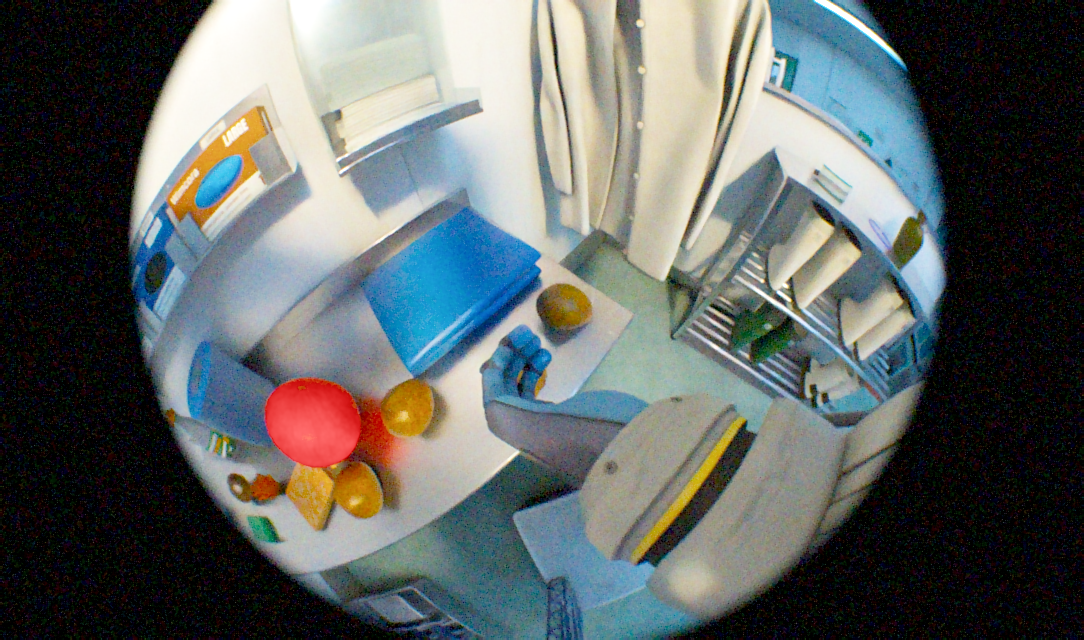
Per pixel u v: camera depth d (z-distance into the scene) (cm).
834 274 38.8
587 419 6.6
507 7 37.3
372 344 35.6
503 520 59.8
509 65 48.3
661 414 5.3
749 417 75.8
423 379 31.9
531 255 41.2
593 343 35.5
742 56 19.2
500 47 43.5
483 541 51.0
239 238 20.4
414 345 30.1
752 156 70.0
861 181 31.0
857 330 32.0
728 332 100.3
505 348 15.5
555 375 32.4
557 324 33.4
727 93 26.8
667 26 25.4
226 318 19.3
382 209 44.7
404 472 21.4
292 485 11.9
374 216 43.9
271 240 26.6
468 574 35.4
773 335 73.6
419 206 51.8
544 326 38.1
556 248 116.9
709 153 33.5
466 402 29.8
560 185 67.7
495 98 51.4
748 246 61.0
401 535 13.6
